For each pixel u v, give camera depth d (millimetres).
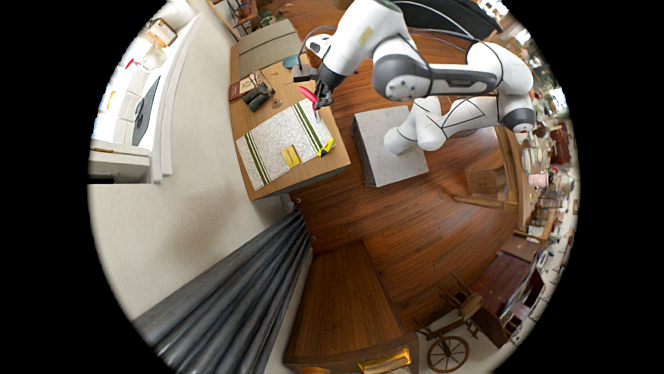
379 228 1095
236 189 510
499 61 76
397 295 1095
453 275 1037
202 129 370
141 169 131
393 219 1095
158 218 158
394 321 318
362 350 244
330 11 1095
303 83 575
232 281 235
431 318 1024
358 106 1095
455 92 163
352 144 1095
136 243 81
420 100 406
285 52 572
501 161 1095
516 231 1024
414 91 177
